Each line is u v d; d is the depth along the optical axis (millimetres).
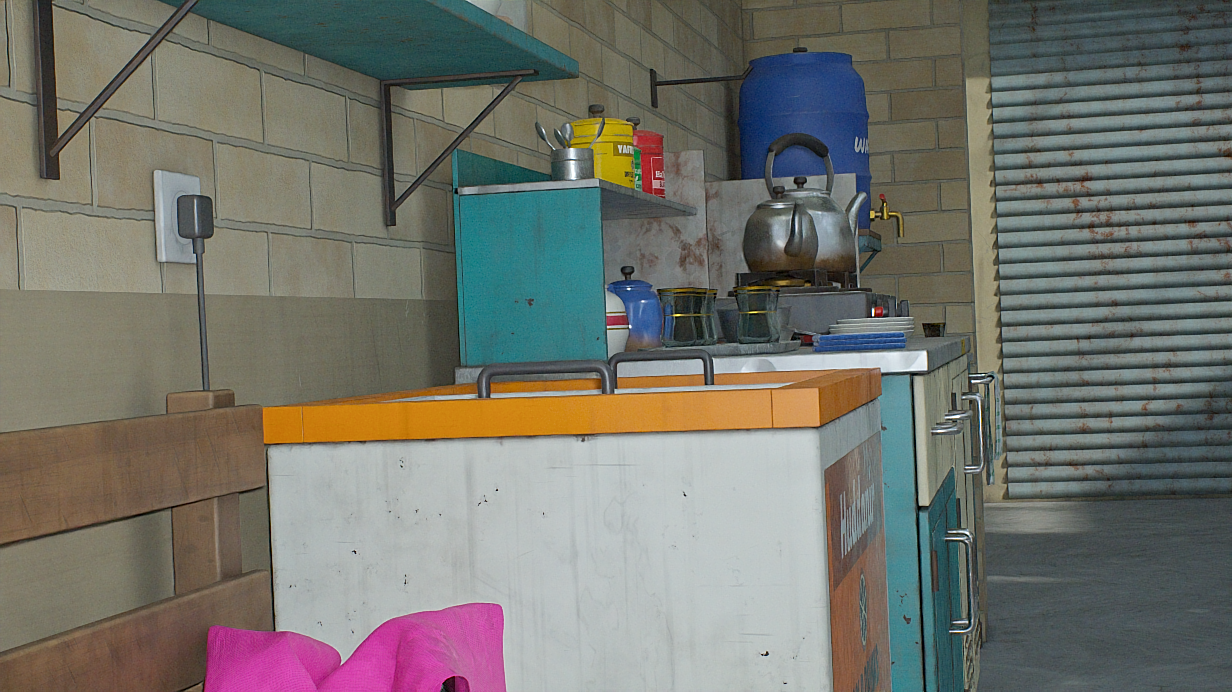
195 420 1588
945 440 2802
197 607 1577
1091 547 7255
